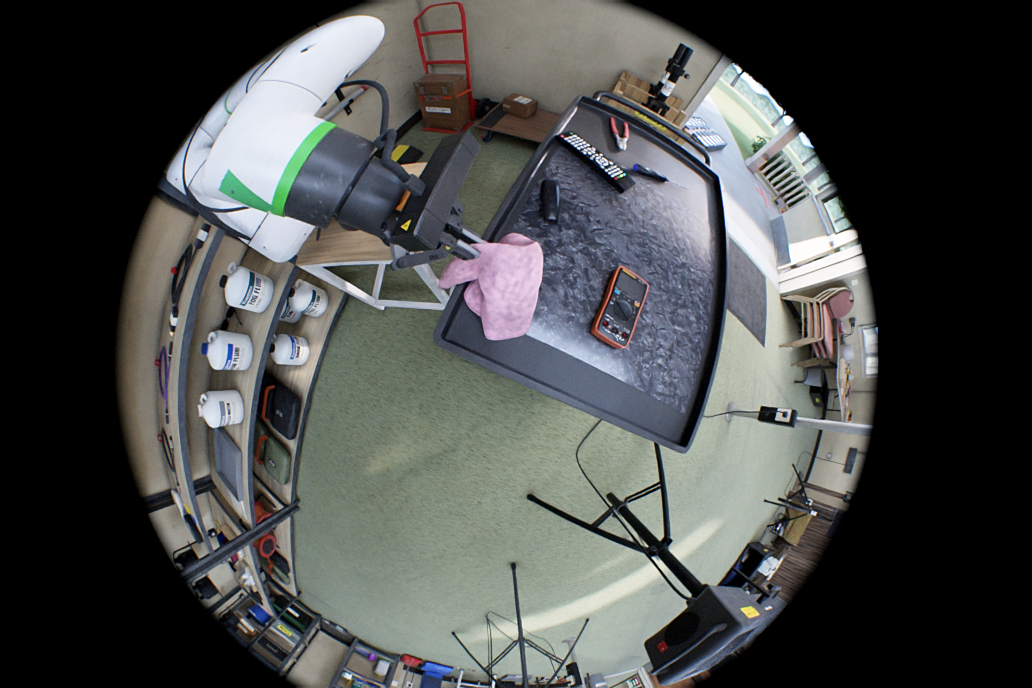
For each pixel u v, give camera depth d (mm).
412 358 1268
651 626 1168
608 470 1248
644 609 1189
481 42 599
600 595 1207
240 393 711
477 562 1226
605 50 437
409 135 1326
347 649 986
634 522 860
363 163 147
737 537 1207
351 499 1238
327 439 1251
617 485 1244
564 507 1240
